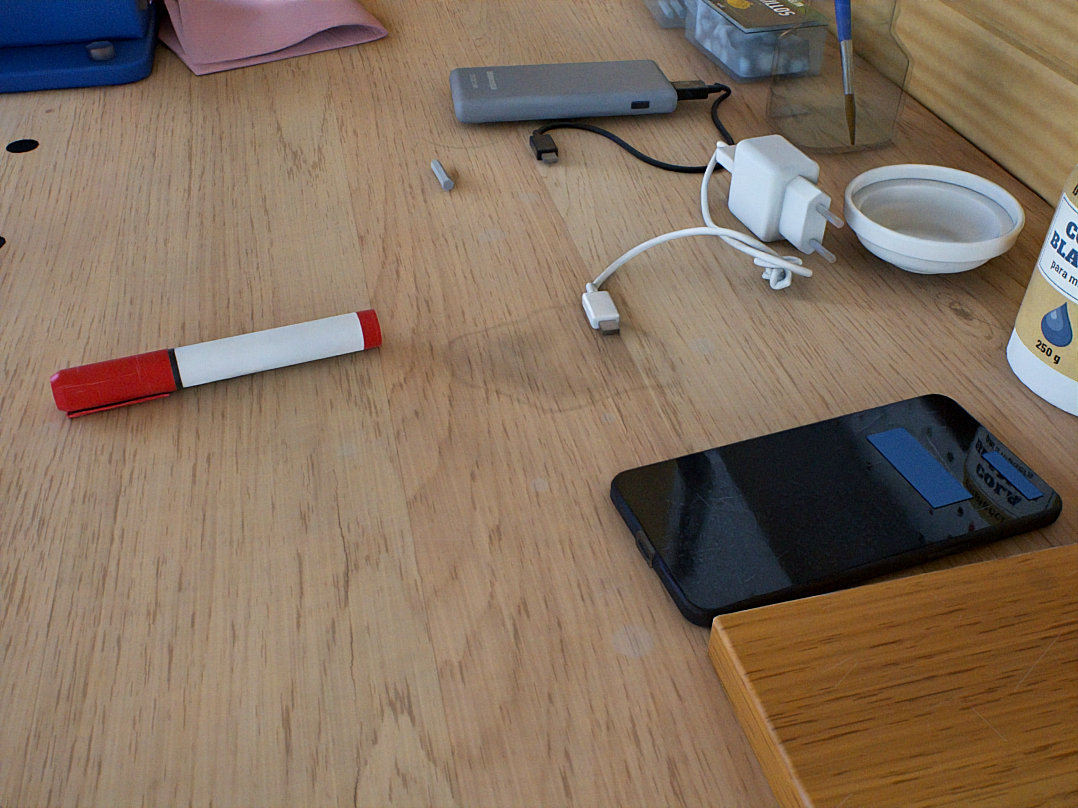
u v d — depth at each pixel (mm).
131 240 537
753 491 378
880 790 274
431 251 529
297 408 430
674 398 436
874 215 535
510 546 369
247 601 350
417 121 653
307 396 436
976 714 292
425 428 420
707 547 356
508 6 825
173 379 429
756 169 522
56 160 610
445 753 305
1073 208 399
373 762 303
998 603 324
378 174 596
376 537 373
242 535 373
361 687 323
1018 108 592
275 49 733
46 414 427
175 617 344
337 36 765
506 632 340
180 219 555
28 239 538
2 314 484
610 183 588
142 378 424
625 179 592
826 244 535
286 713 315
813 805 271
